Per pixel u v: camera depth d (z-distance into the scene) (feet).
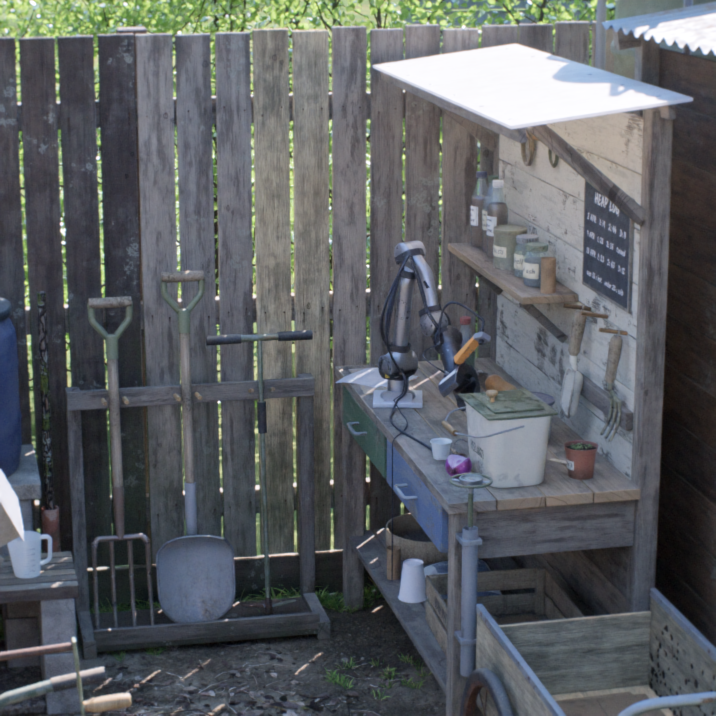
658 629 15.963
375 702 18.456
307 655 19.560
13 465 18.713
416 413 18.479
